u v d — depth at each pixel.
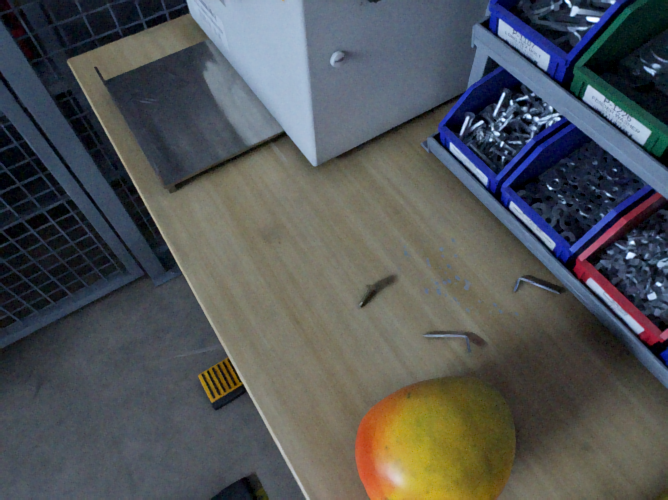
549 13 0.510
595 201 0.568
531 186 0.592
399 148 0.696
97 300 1.588
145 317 1.553
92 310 1.570
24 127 1.015
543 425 0.502
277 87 0.633
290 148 0.701
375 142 0.703
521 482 0.476
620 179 0.577
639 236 0.525
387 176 0.671
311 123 0.596
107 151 1.753
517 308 0.568
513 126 0.633
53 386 1.448
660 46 0.478
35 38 1.482
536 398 0.516
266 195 0.660
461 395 0.420
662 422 0.501
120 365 1.476
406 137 0.706
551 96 0.500
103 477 1.319
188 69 0.765
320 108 0.584
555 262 0.556
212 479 1.310
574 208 0.570
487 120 0.638
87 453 1.351
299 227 0.632
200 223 0.639
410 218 0.635
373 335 0.555
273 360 0.544
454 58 0.656
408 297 0.578
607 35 0.443
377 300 0.577
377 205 0.647
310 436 0.502
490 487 0.392
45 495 1.300
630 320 0.509
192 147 0.682
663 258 0.512
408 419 0.405
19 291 1.611
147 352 1.494
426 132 0.710
